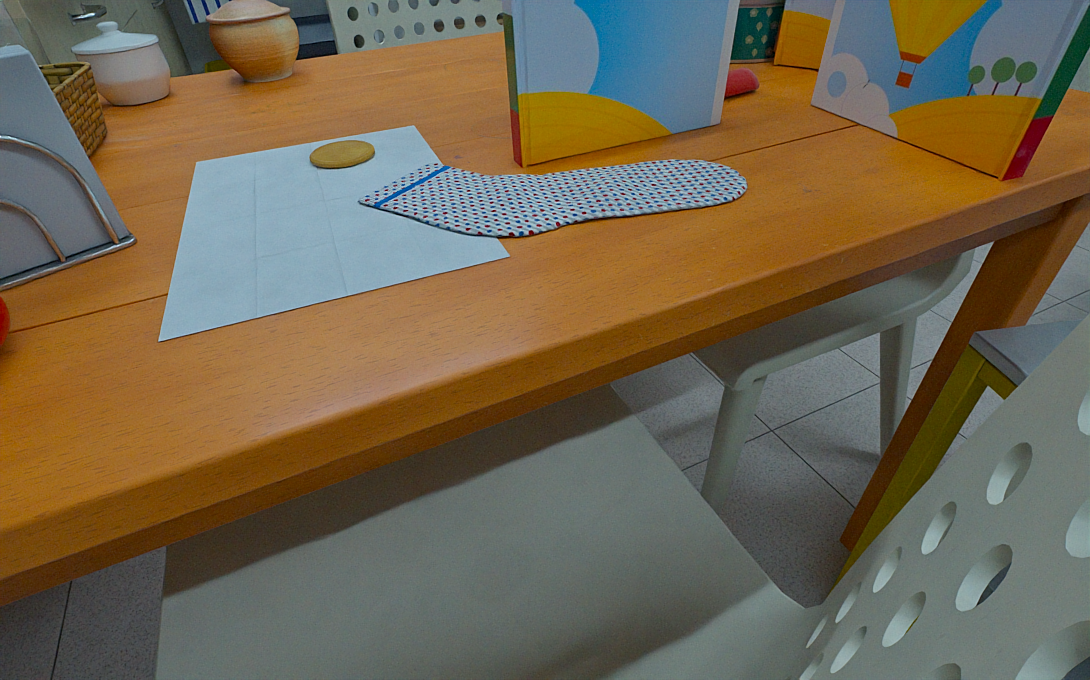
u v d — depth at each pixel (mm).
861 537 788
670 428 1216
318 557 526
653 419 1239
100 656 897
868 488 895
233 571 515
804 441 1172
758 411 1243
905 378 931
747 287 342
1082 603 128
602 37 455
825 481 1095
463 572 513
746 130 537
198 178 503
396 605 491
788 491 1079
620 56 471
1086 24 362
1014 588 160
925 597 221
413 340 307
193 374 293
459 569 515
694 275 345
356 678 446
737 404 778
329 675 448
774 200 419
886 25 486
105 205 394
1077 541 152
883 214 395
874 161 467
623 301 327
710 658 432
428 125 592
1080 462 171
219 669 450
